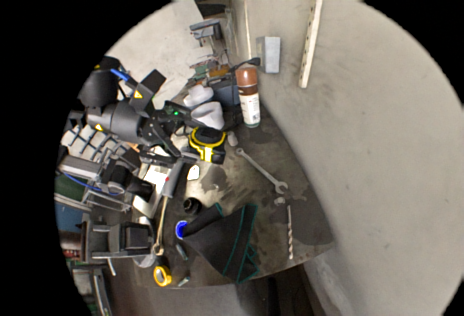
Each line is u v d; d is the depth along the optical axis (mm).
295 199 279
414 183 60
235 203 277
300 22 65
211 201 279
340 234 220
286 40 122
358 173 139
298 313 740
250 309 769
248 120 354
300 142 285
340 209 205
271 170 312
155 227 247
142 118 86
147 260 191
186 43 685
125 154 1722
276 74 240
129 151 1740
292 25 80
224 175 308
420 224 55
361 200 145
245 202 278
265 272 216
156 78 56
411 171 61
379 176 105
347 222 190
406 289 55
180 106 148
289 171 310
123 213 1105
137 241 160
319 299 471
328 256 298
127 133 78
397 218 86
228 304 783
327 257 306
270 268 219
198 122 181
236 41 420
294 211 267
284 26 93
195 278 204
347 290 206
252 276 213
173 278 198
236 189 291
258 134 369
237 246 235
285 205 273
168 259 217
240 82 226
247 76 209
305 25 65
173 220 258
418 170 53
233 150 343
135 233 162
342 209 198
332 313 309
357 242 168
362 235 153
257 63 204
